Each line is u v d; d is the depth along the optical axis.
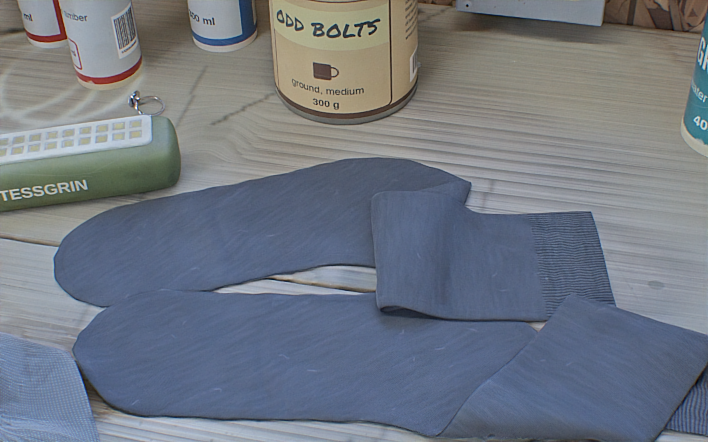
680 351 0.497
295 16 0.616
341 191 0.611
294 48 0.635
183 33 0.752
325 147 0.647
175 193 0.617
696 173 0.622
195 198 0.609
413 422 0.485
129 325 0.534
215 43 0.726
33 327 0.537
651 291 0.548
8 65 0.727
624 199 0.605
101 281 0.559
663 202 0.602
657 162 0.630
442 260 0.552
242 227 0.589
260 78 0.705
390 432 0.484
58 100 0.692
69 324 0.538
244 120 0.670
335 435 0.483
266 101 0.685
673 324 0.530
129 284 0.557
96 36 0.669
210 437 0.483
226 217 0.596
